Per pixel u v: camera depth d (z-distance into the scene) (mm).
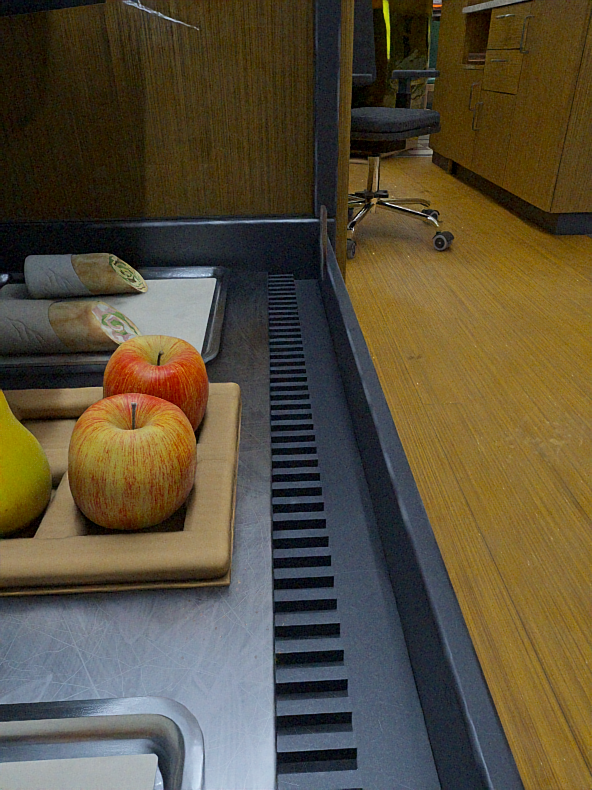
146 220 769
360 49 2248
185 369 395
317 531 364
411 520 297
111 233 761
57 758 242
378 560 356
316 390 537
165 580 321
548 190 2359
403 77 2338
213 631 299
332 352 605
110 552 320
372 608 325
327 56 671
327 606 322
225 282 714
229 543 333
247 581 328
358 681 287
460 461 1108
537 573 868
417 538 286
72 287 684
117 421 334
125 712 247
